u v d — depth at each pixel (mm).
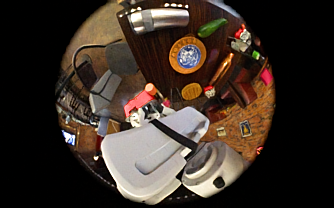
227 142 1675
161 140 60
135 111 119
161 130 69
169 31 162
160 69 313
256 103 614
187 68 292
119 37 493
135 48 202
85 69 198
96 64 665
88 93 1189
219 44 181
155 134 66
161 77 359
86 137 1731
